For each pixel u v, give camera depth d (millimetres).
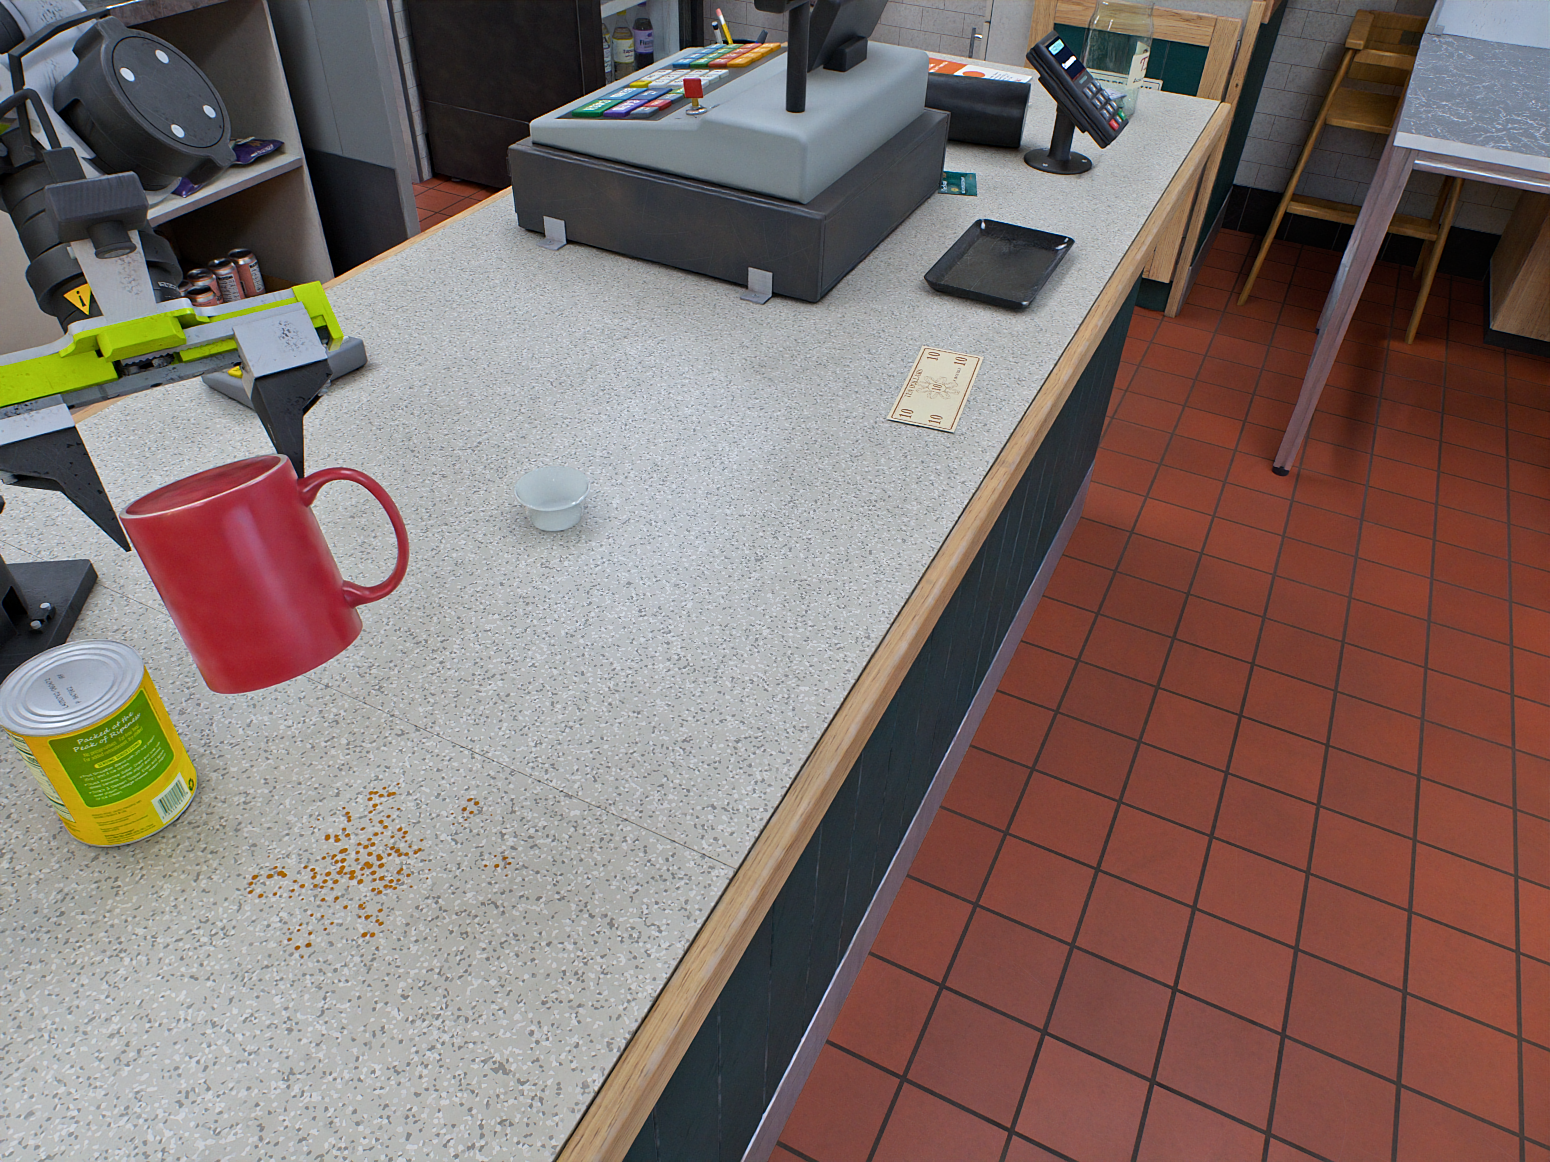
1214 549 2396
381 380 1086
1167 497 2538
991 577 1576
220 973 606
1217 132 1783
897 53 1381
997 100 1596
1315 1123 1460
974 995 1582
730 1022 1000
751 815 700
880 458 1013
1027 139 1690
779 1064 1281
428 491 950
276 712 752
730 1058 1045
